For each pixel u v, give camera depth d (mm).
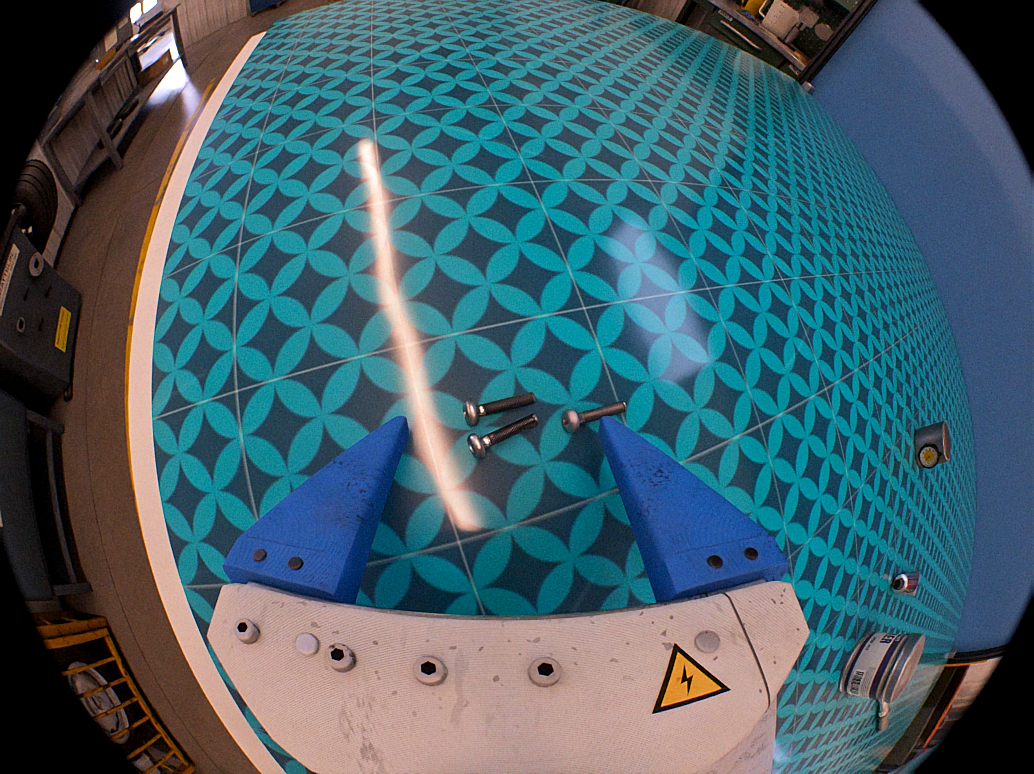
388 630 62
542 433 185
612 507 182
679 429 201
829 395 240
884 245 380
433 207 208
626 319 213
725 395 214
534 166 233
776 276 259
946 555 261
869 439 243
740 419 212
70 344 644
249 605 58
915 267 427
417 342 185
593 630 64
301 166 200
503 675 55
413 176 212
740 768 129
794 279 266
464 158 224
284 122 209
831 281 285
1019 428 208
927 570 237
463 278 199
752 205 281
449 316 192
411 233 201
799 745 148
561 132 251
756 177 301
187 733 405
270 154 198
